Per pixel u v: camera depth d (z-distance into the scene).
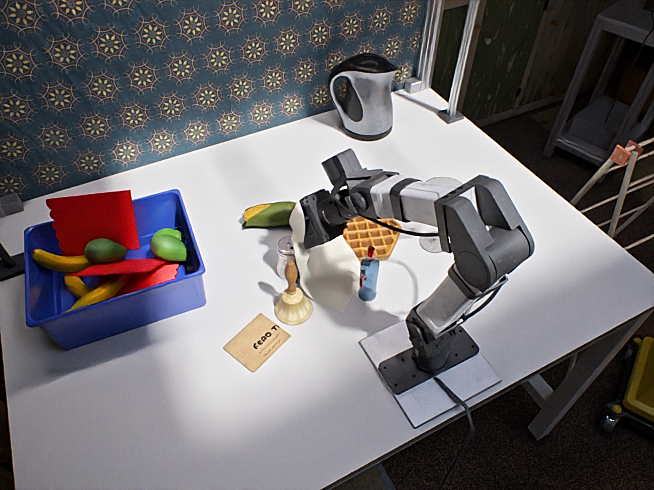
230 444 0.891
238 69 1.337
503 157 1.424
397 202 0.776
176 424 0.915
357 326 1.053
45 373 0.982
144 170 1.389
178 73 1.268
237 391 0.957
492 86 2.747
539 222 1.253
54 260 1.052
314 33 1.370
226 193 1.326
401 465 1.679
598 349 1.301
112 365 0.994
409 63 1.600
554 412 1.569
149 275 1.110
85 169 1.326
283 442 0.893
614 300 1.095
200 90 1.327
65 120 1.215
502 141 2.854
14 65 1.085
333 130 1.510
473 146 1.457
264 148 1.453
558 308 1.082
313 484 0.846
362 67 1.334
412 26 1.507
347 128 1.474
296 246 1.067
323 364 0.994
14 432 0.905
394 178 0.822
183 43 1.223
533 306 1.085
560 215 1.269
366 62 1.344
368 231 1.208
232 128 1.454
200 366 0.992
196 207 1.291
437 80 2.527
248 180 1.360
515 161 1.412
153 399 0.947
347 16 1.382
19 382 0.970
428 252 1.188
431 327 0.857
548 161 2.735
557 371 1.906
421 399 0.936
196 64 1.274
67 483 0.848
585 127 2.570
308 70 1.441
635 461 1.686
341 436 0.900
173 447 0.887
